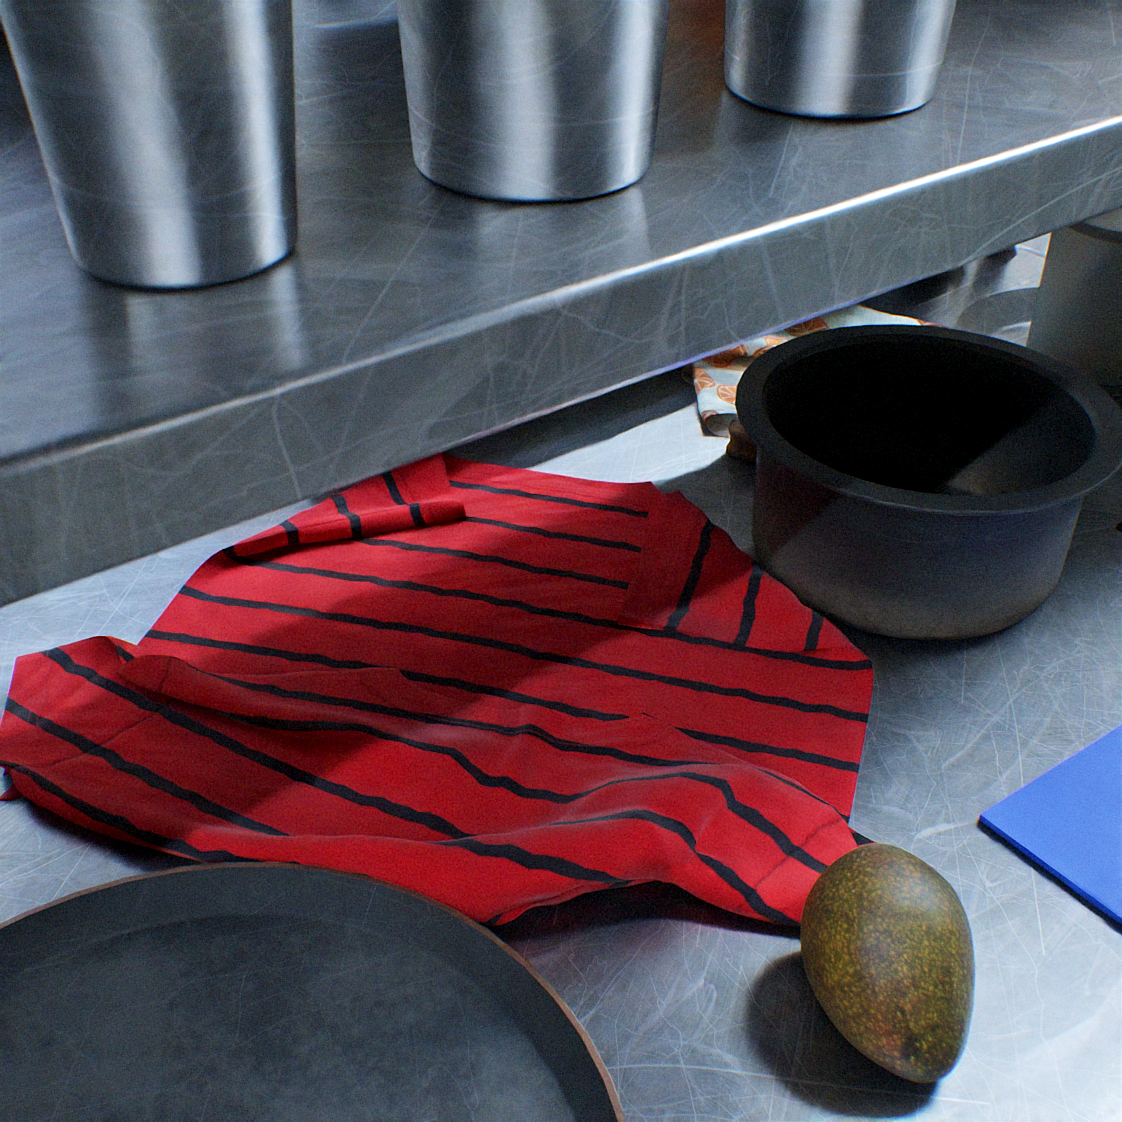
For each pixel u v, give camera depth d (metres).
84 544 0.336
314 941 0.655
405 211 0.440
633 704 0.797
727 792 0.704
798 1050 0.615
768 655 0.834
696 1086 0.600
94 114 0.358
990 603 0.827
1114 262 1.036
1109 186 0.532
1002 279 1.281
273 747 0.759
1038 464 0.921
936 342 0.936
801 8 0.494
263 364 0.354
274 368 0.352
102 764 0.748
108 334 0.367
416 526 0.938
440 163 0.448
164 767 0.746
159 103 0.356
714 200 0.449
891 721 0.791
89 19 0.342
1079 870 0.694
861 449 0.983
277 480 0.361
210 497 0.351
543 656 0.831
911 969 0.577
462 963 0.640
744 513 0.963
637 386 1.109
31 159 0.473
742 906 0.665
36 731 0.771
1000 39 0.603
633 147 0.448
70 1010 0.623
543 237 0.423
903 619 0.831
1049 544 0.822
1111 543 0.936
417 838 0.701
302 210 0.439
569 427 1.056
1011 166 0.489
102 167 0.367
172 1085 0.593
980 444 0.956
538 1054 0.606
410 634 0.844
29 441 0.322
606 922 0.671
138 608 0.869
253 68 0.365
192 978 0.638
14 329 0.369
